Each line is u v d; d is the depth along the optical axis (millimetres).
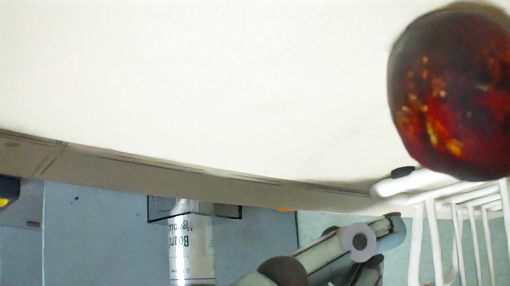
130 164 143
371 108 110
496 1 64
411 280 216
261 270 152
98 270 548
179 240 555
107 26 68
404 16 70
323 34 76
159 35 73
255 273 149
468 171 66
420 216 221
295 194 206
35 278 951
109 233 580
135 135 118
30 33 66
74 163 138
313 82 94
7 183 494
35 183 564
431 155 69
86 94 91
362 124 121
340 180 185
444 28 62
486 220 276
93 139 118
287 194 204
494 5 66
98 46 74
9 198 494
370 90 100
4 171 143
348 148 142
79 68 80
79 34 69
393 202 200
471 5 66
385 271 670
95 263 549
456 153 64
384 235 167
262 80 92
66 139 116
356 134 129
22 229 973
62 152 127
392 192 176
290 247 810
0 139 112
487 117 58
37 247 986
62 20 64
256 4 66
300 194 207
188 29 72
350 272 170
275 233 795
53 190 542
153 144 126
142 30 71
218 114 108
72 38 70
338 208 256
